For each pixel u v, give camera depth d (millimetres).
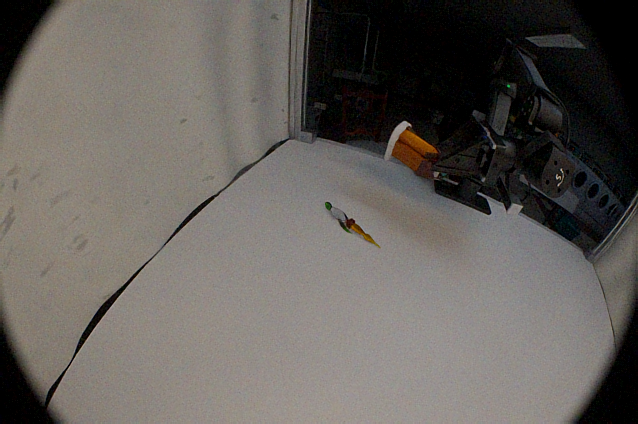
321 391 185
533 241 373
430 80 5224
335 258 329
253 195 428
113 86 145
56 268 123
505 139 215
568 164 122
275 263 315
